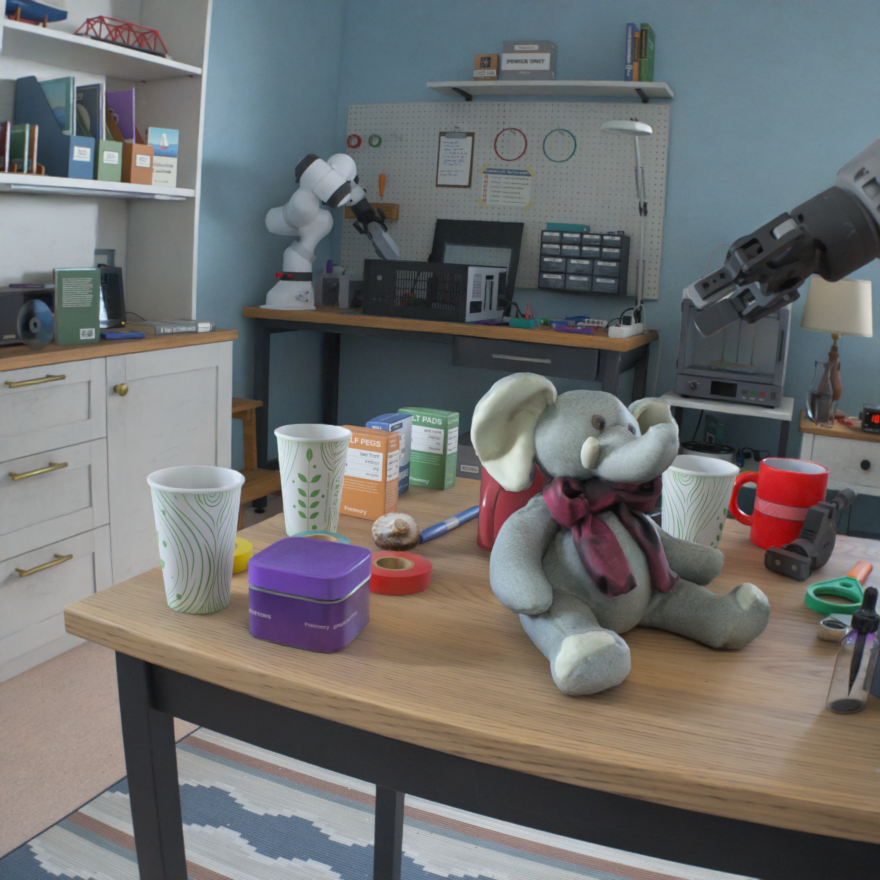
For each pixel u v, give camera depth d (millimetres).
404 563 823
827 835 475
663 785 511
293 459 890
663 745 542
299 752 668
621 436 690
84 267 2544
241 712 685
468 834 1569
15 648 1938
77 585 2133
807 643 703
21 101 2140
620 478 679
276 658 641
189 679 701
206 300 3170
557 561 697
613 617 681
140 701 720
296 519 910
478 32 3481
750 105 3112
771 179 3134
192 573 697
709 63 3142
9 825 1448
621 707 593
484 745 556
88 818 1503
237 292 3339
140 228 2668
